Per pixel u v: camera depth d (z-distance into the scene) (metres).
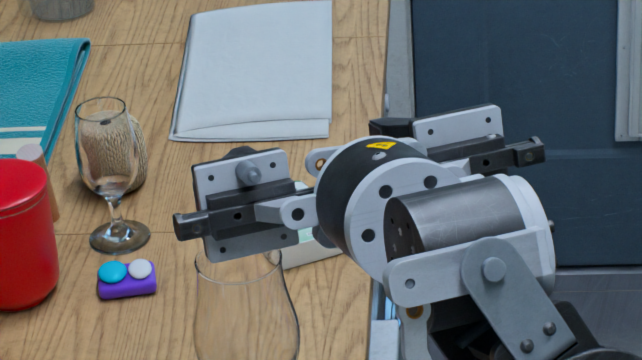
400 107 3.057
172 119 1.794
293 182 0.778
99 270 1.522
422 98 3.064
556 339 0.650
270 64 1.878
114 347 1.457
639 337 3.049
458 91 3.052
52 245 1.500
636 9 2.921
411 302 0.642
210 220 0.769
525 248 0.652
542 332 0.648
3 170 1.488
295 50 1.901
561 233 3.198
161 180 1.690
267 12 1.990
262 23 1.962
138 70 1.899
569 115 3.074
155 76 1.883
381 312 2.132
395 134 0.848
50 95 1.812
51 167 1.727
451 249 0.646
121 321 1.489
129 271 1.521
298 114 1.777
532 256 0.653
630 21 2.947
